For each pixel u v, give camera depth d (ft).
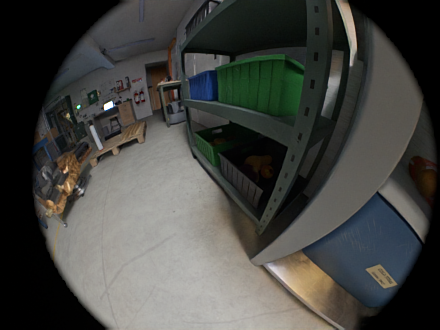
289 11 0.351
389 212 0.209
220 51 1.925
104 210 1.607
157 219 1.771
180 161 3.198
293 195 1.837
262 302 0.851
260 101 0.853
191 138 2.992
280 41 1.160
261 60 0.616
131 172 2.749
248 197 1.696
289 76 0.622
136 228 1.536
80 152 1.869
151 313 0.493
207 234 1.675
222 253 1.446
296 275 0.721
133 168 2.902
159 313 0.541
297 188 1.960
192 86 1.794
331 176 0.230
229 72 0.966
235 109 1.013
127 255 1.095
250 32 1.004
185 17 2.375
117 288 0.560
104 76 4.082
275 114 0.798
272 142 2.432
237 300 0.893
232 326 0.569
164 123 6.605
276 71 0.600
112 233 1.287
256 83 0.791
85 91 3.214
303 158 0.710
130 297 0.557
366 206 0.347
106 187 2.161
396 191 0.178
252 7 0.403
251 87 0.853
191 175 2.750
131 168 2.899
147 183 2.457
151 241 1.425
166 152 3.609
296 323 0.482
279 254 0.586
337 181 0.218
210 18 0.551
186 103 2.140
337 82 0.951
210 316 0.677
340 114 1.161
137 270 0.967
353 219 0.424
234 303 0.857
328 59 0.283
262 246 1.531
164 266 1.158
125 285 0.678
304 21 0.436
